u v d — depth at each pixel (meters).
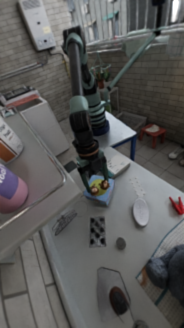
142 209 0.403
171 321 0.260
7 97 1.808
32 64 2.118
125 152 1.810
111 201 0.469
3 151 0.242
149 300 0.290
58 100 2.714
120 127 0.829
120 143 0.750
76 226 0.434
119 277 0.318
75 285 0.334
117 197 0.475
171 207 0.414
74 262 0.367
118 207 0.448
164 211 0.409
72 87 0.291
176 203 0.419
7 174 0.164
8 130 0.253
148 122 1.907
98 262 0.355
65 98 2.783
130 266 0.336
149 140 1.880
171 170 1.450
